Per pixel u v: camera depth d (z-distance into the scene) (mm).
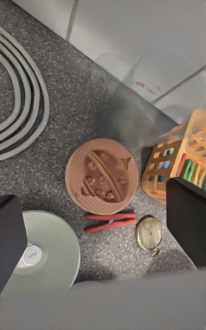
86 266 216
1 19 206
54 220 180
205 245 64
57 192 211
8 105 199
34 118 204
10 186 191
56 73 226
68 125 225
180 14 160
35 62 217
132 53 214
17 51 204
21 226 89
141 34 190
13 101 201
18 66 202
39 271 187
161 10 163
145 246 246
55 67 226
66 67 233
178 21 166
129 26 187
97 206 172
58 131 219
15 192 192
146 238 248
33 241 188
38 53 219
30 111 208
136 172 195
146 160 271
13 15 212
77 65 240
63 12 199
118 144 189
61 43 233
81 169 169
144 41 195
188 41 179
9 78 202
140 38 194
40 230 189
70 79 233
